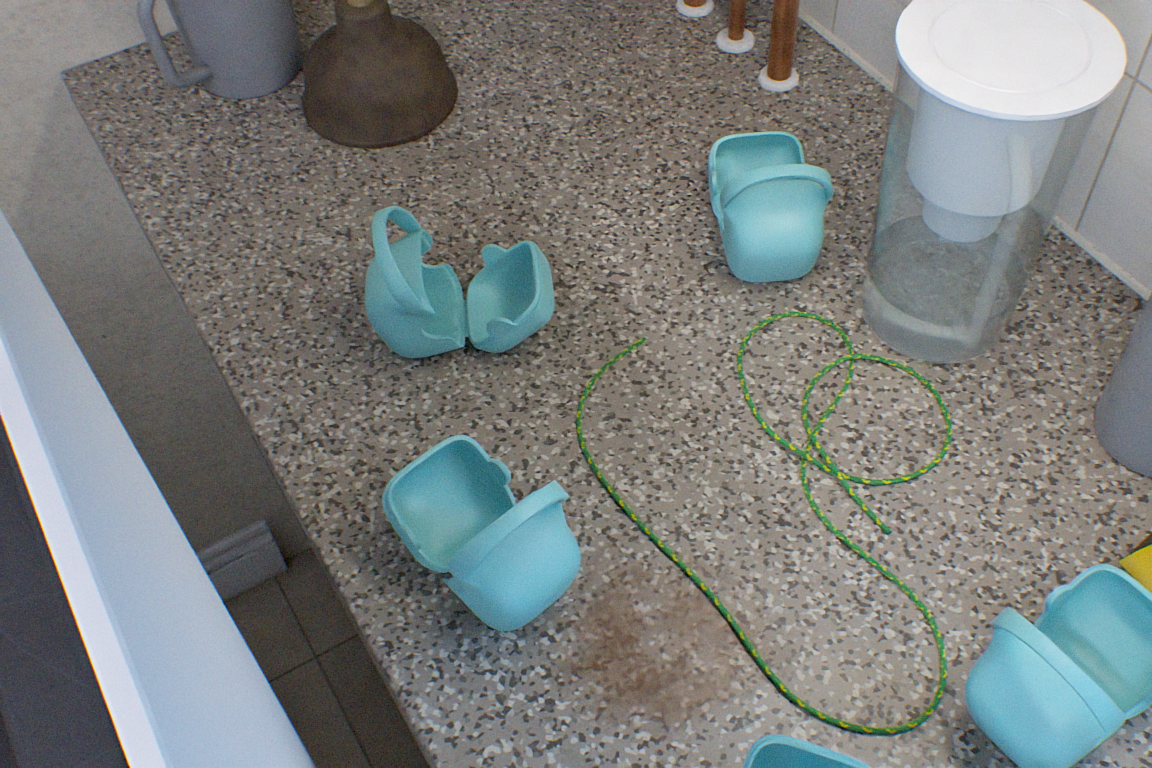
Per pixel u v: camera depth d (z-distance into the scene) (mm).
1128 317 896
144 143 1051
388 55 1011
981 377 866
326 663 1716
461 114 1062
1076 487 807
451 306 908
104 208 1243
